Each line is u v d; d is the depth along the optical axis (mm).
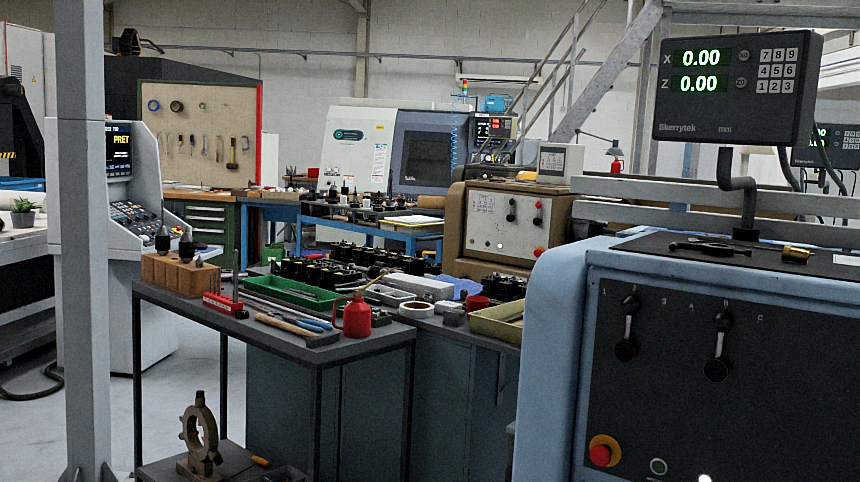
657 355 1231
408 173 9030
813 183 7418
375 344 1852
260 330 1862
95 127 2609
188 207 6322
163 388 3956
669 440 1234
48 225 3940
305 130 15709
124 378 4077
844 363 1073
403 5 15051
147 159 4439
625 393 1270
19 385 3891
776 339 1123
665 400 1231
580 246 1443
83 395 2716
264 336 1848
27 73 8746
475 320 1893
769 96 1160
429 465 2014
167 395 3859
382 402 2129
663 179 5163
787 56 1136
